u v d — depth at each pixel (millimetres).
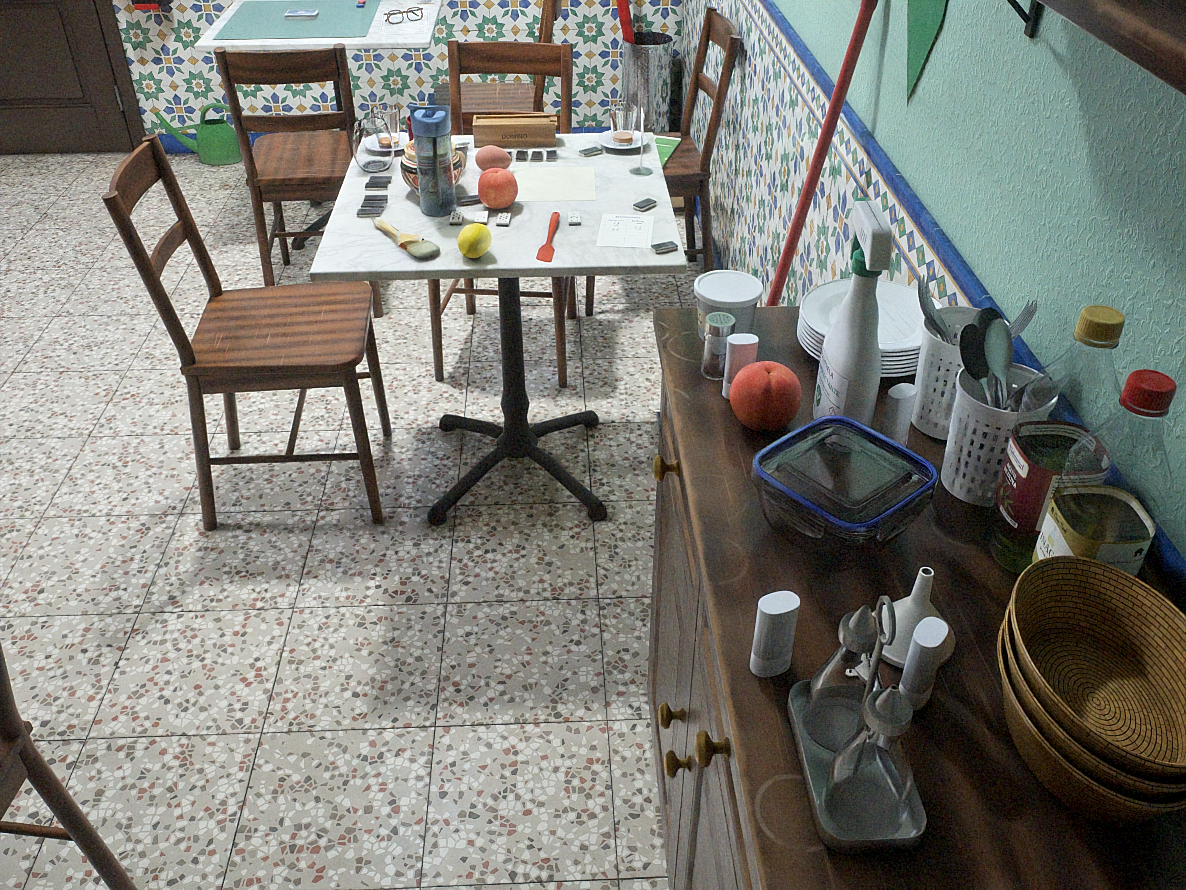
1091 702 843
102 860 1610
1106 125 1032
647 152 2391
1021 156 1220
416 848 1786
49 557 2376
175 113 4303
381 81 4265
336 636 2182
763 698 911
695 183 3071
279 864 1762
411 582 2312
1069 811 820
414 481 2602
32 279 3474
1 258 3600
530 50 2819
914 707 897
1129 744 810
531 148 2411
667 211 2127
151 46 4142
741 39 2937
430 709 2027
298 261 3580
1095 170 1056
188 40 4136
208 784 1889
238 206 3952
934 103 1489
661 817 1719
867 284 1111
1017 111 1227
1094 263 1063
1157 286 953
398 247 1993
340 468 2645
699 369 1344
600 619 2222
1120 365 1019
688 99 3236
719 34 3059
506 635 2184
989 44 1299
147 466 2651
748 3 2822
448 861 1767
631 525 2467
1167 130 931
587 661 2127
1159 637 855
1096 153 1053
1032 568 885
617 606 2253
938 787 838
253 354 2231
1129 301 1000
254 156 3152
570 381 2971
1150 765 726
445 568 2348
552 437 2752
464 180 2258
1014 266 1247
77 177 4187
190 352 2184
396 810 1846
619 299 3362
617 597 2275
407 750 1950
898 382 1320
